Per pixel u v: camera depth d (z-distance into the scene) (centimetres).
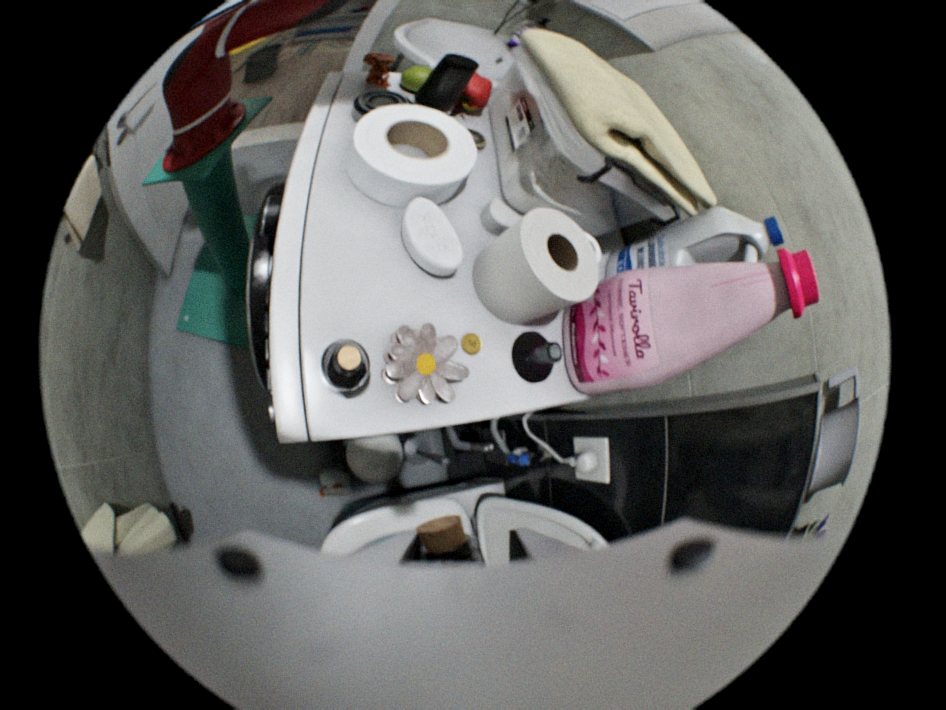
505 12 50.2
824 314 15.3
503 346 37.3
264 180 102.7
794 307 13.3
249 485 86.1
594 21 33.0
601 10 18.6
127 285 47.6
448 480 119.2
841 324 10.0
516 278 30.3
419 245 32.0
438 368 31.1
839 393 10.4
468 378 34.8
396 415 30.9
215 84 14.0
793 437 17.6
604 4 15.4
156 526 32.5
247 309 41.2
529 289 30.1
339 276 30.5
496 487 82.1
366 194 32.7
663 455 40.0
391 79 37.7
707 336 23.4
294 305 28.1
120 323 44.9
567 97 24.1
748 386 33.5
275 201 32.2
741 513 23.7
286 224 28.5
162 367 74.5
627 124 21.9
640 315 30.0
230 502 80.3
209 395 84.9
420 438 103.7
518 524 63.6
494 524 70.0
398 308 32.7
